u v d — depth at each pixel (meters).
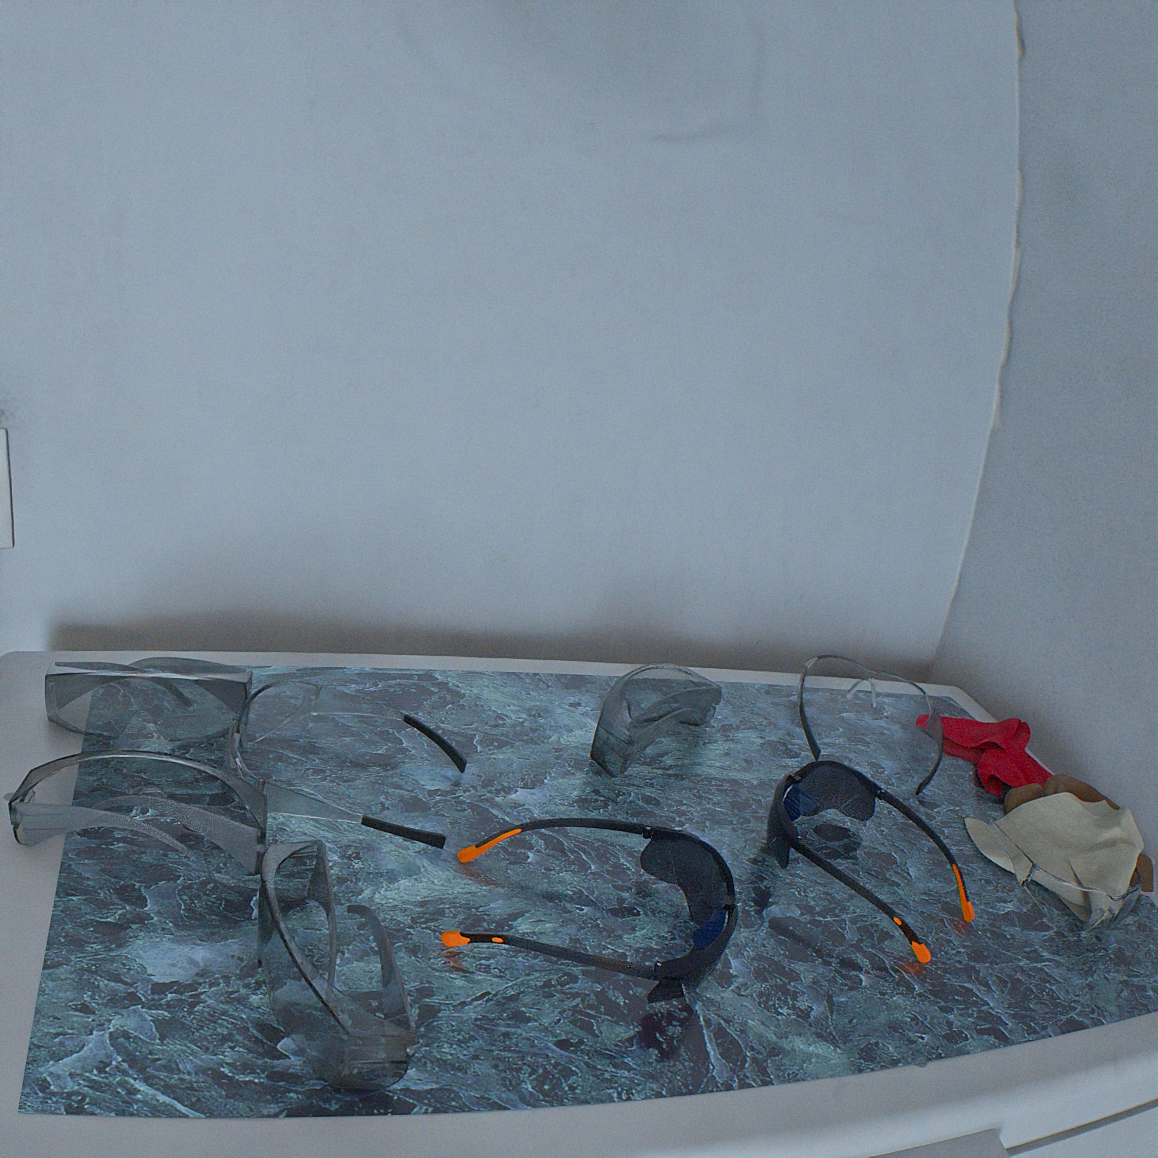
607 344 0.797
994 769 0.663
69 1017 0.496
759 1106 0.420
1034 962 0.476
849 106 0.624
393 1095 0.447
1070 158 0.518
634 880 0.579
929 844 0.596
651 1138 0.412
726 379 0.801
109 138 0.727
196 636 0.981
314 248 0.773
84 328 0.822
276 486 0.895
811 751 0.705
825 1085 0.424
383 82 0.686
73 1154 0.424
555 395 0.829
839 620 0.924
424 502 0.895
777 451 0.833
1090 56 0.419
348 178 0.737
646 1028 0.472
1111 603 0.623
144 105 0.709
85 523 0.922
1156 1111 0.418
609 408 0.830
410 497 0.893
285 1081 0.457
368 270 0.781
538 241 0.752
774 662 0.959
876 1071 0.427
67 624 0.979
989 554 0.813
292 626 0.971
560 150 0.703
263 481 0.893
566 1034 0.473
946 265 0.692
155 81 0.697
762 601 0.922
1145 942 0.472
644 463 0.856
